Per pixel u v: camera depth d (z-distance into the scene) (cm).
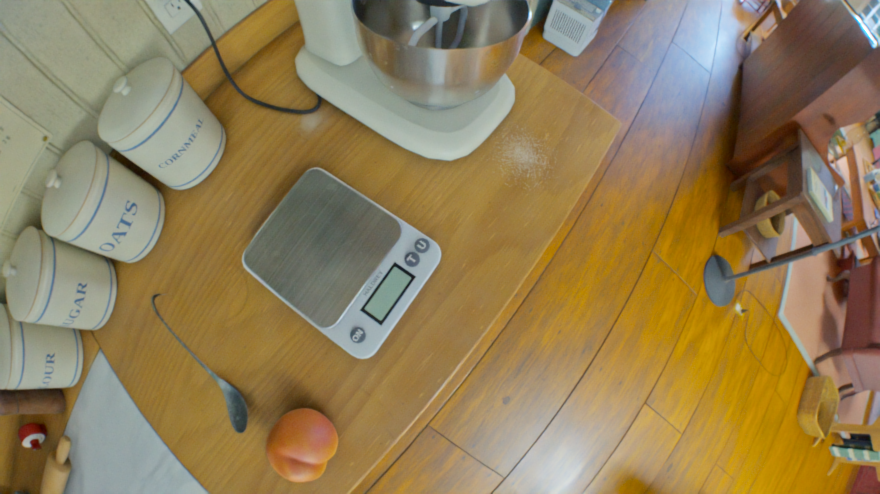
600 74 161.3
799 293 130.4
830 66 56.0
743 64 166.3
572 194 45.3
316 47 45.2
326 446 32.6
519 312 131.8
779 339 125.0
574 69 161.3
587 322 130.6
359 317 39.7
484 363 127.4
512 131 47.5
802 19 78.7
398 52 29.3
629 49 168.4
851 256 117.3
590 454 117.6
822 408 105.8
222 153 47.1
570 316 131.2
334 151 46.7
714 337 127.3
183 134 36.8
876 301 71.2
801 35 81.4
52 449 34.2
